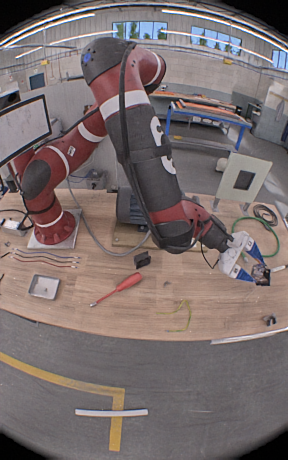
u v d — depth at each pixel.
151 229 0.335
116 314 0.559
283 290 0.603
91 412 0.827
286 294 0.590
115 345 1.220
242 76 5.180
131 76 0.215
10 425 0.517
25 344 1.125
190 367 1.109
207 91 3.833
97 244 0.729
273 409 0.703
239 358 1.119
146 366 1.121
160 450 0.608
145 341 1.250
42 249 0.707
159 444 0.656
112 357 1.156
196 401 0.916
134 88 0.224
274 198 2.497
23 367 0.988
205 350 1.192
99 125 0.463
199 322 0.545
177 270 0.671
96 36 4.225
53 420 0.723
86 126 0.474
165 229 0.338
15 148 0.412
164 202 0.308
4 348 1.054
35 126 0.441
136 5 1.009
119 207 0.672
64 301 0.574
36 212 0.581
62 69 5.456
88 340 1.229
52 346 1.159
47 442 0.522
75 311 0.555
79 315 0.548
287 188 2.771
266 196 2.507
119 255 0.695
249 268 0.677
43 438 0.546
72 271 0.652
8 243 0.700
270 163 0.644
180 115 4.562
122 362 1.135
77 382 0.995
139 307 0.578
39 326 1.250
